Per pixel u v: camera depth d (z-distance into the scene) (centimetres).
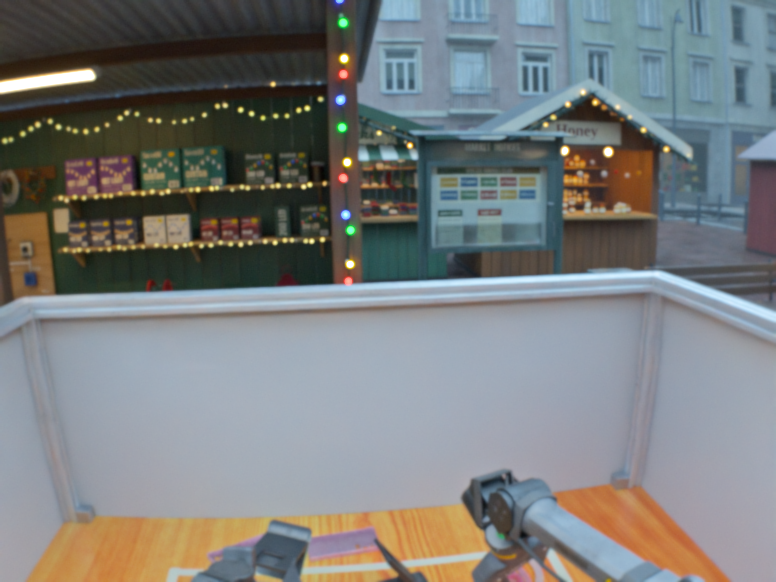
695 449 118.2
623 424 142.2
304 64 307.2
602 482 145.2
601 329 136.0
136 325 124.0
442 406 135.4
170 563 116.1
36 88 291.8
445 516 136.3
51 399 123.6
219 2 193.5
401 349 131.5
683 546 114.3
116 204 344.6
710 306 109.2
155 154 324.0
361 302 124.3
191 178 328.7
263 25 228.6
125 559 115.9
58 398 125.3
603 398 139.9
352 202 134.5
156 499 132.8
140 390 127.0
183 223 332.7
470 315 131.6
